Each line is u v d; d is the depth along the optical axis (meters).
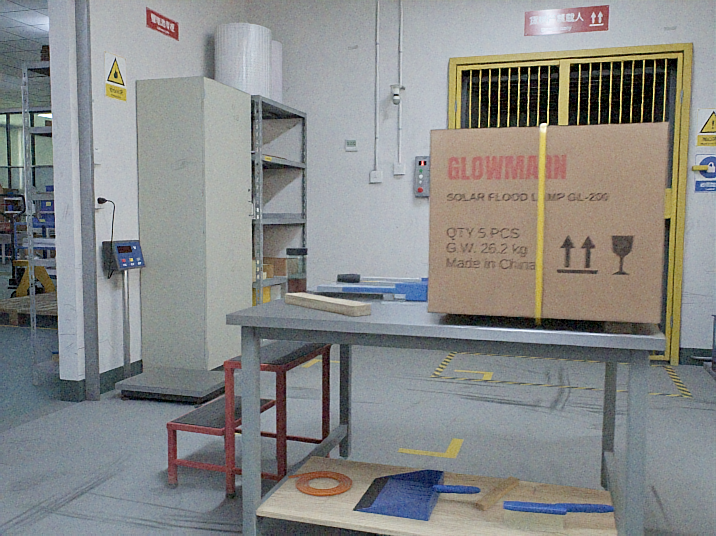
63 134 3.457
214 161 3.946
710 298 4.473
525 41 4.694
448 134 1.605
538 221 1.546
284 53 5.226
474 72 6.780
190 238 3.908
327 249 5.246
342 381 2.662
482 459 2.764
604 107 6.169
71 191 3.469
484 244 1.599
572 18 4.590
